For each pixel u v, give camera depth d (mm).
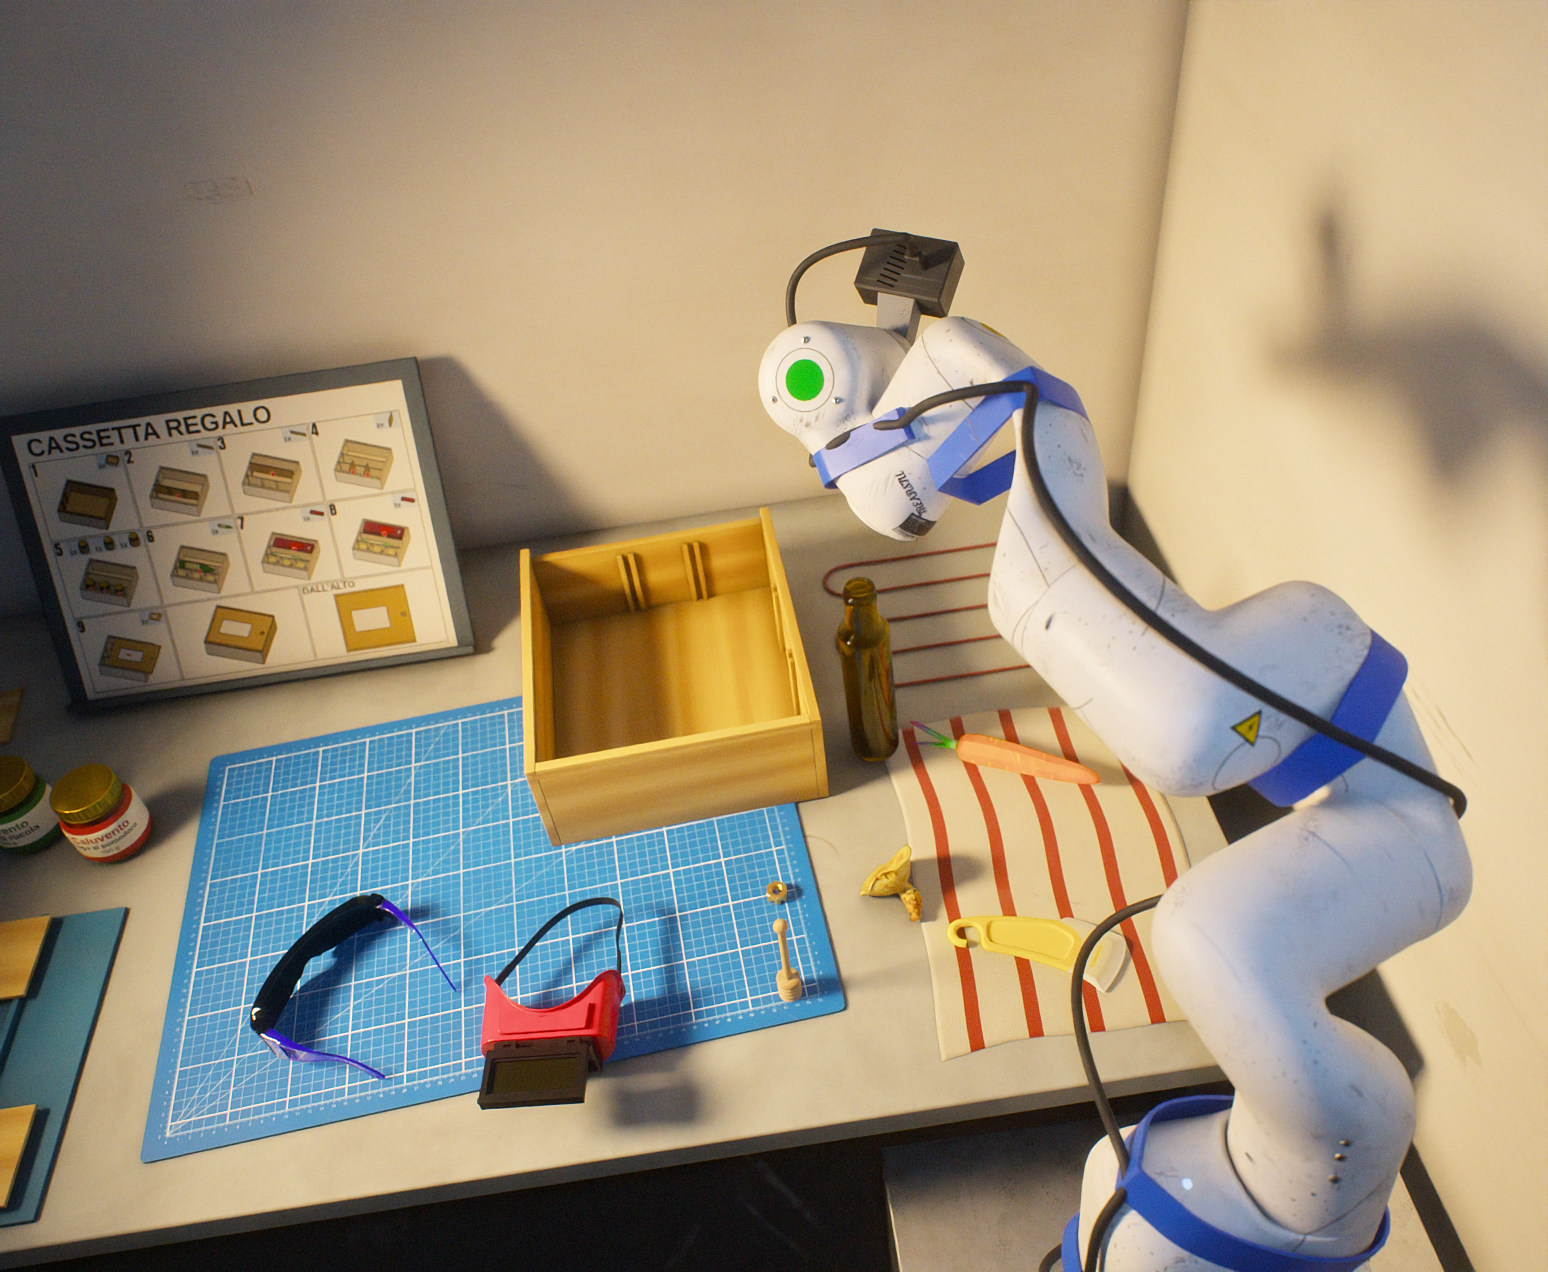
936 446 765
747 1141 1021
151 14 1123
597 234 1313
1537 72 744
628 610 1453
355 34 1153
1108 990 1074
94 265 1275
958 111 1266
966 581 1451
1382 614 1022
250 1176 1031
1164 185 1347
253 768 1347
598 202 1289
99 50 1138
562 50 1183
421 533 1400
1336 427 1052
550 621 1447
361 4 1136
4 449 1356
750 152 1271
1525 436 806
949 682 1343
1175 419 1422
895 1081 1036
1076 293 1427
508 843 1244
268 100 1184
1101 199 1350
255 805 1310
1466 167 825
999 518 1523
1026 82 1253
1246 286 1185
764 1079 1048
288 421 1363
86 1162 1053
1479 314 835
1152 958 1092
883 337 847
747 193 1300
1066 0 1203
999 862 1175
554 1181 1032
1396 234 919
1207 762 601
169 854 1278
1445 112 839
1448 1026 1015
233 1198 1020
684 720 1325
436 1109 1057
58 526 1379
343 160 1231
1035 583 669
